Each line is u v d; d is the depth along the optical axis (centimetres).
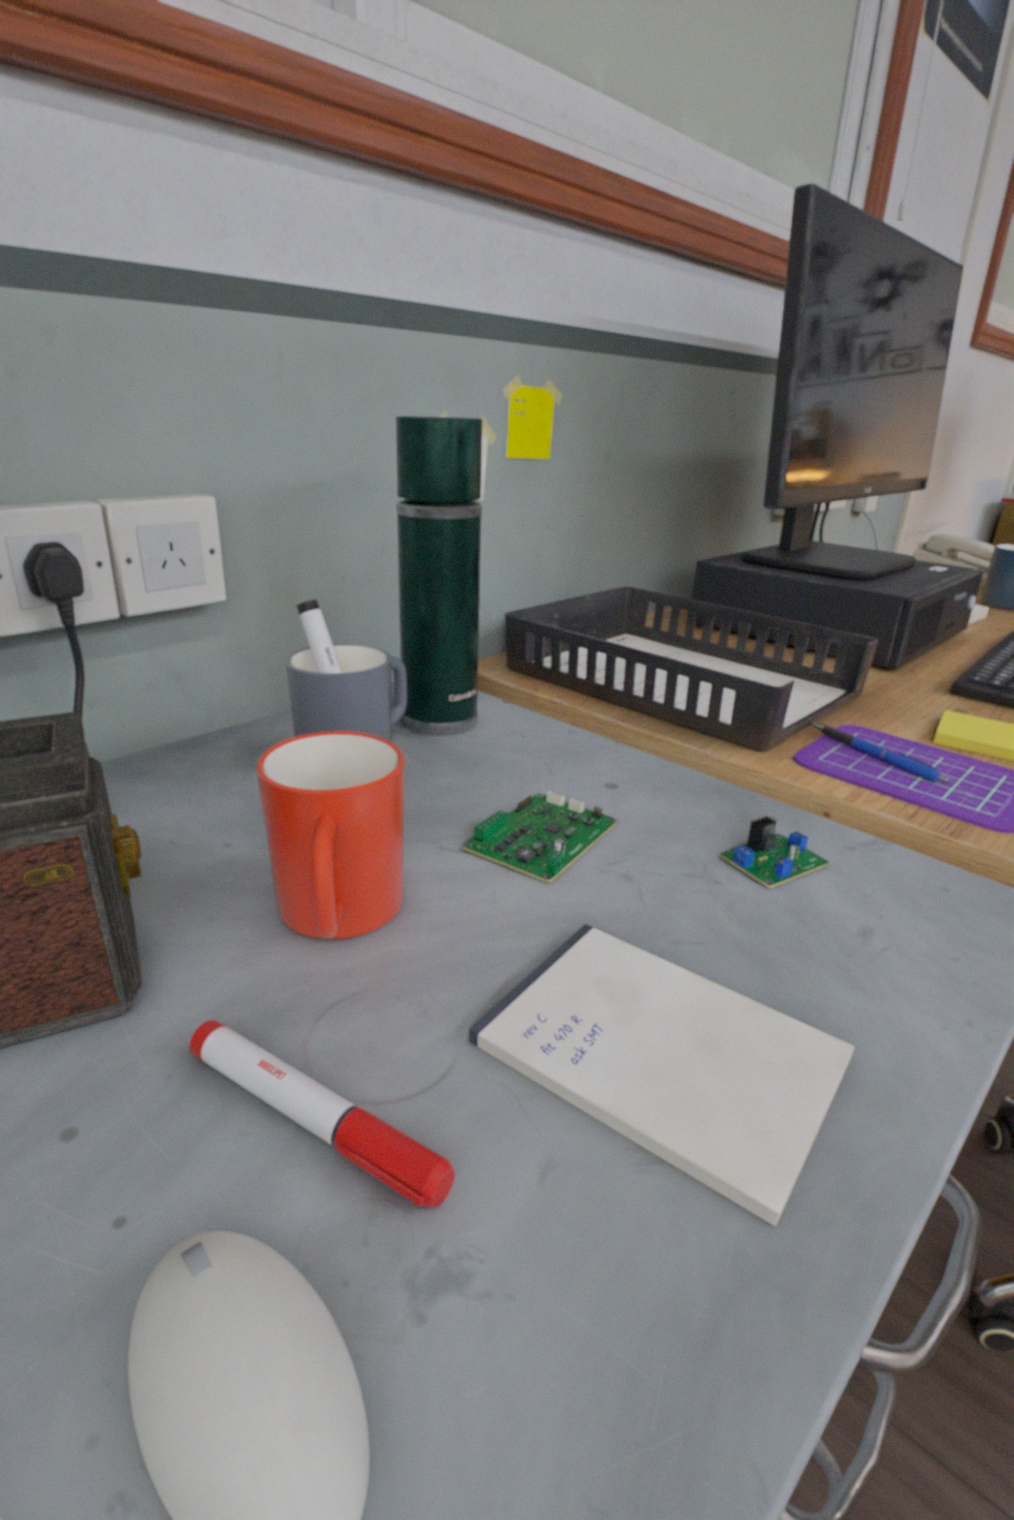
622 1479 21.1
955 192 150.8
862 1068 35.2
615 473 101.1
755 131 103.6
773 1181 28.9
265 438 65.3
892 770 64.8
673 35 87.3
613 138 82.6
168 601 61.0
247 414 63.6
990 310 188.1
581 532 100.0
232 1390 20.0
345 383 69.1
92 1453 21.2
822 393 84.3
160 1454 19.8
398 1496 20.6
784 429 81.0
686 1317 25.1
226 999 38.0
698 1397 23.0
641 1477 21.1
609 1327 24.8
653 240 89.7
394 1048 35.5
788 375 79.1
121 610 59.4
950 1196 41.2
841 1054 34.9
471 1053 35.4
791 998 39.3
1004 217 171.8
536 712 75.5
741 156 103.2
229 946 41.8
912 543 199.6
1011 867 53.0
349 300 66.7
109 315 54.0
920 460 112.3
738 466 123.3
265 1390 20.1
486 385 80.8
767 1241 27.6
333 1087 33.3
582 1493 20.8
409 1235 27.4
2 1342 23.6
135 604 59.2
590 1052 34.6
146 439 58.5
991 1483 78.3
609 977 39.3
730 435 118.6
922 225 144.6
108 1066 33.9
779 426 81.3
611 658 76.3
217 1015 37.0
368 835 40.1
